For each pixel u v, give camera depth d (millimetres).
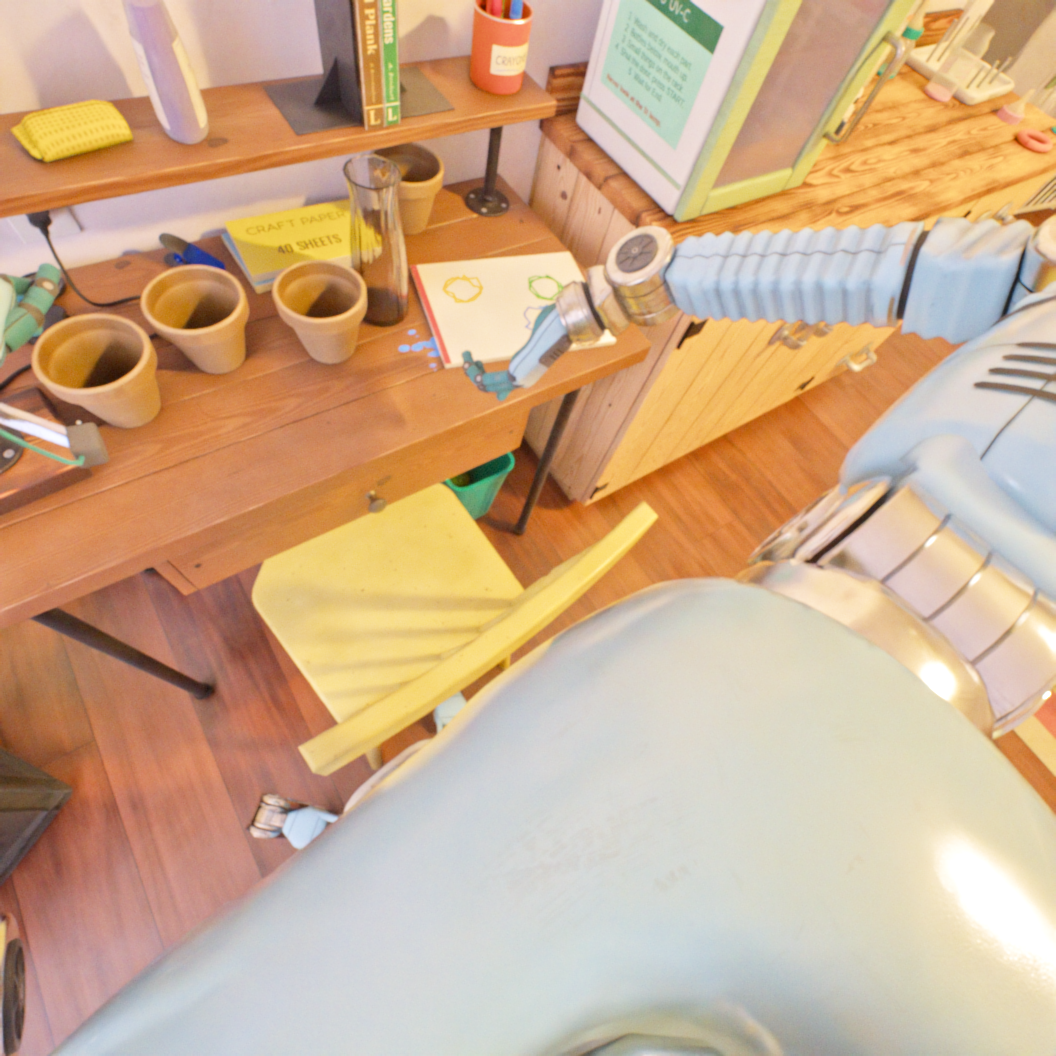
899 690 135
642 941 98
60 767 1110
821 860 104
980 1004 95
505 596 952
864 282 394
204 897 1053
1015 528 207
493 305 844
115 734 1151
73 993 965
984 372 239
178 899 1046
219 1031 97
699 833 106
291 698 1236
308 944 105
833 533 211
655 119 828
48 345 590
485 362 798
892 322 408
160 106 592
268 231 816
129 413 629
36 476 582
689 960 98
